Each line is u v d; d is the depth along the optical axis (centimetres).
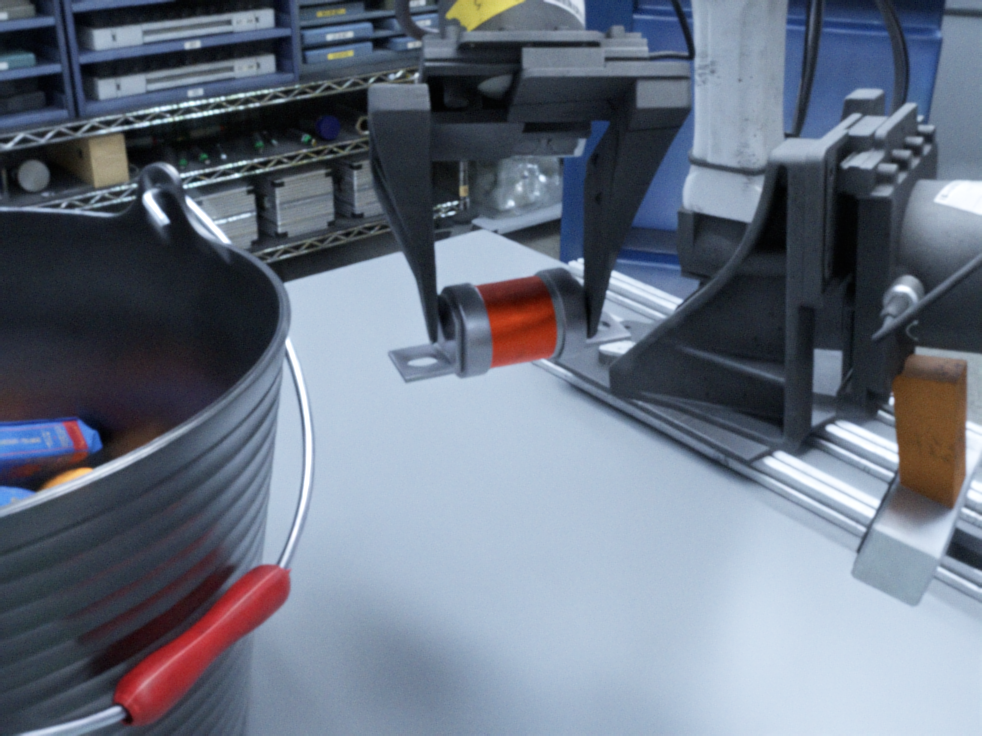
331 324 103.0
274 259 270.7
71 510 37.7
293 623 66.4
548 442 85.2
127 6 250.1
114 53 230.7
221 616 45.9
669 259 189.3
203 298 60.4
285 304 51.2
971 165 366.3
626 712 60.5
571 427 87.3
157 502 40.9
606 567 71.7
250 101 321.4
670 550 73.4
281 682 62.1
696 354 40.5
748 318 39.2
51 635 40.0
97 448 65.0
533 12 42.5
